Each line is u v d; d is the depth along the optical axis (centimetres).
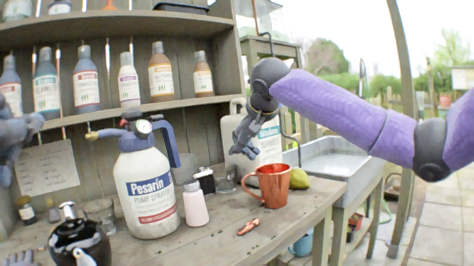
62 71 62.6
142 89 83.6
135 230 45.0
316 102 30.4
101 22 57.5
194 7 76.5
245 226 45.8
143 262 37.0
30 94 55.2
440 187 181.7
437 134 20.1
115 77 76.2
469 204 127.0
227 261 36.7
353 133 28.6
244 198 64.5
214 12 94.6
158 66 73.9
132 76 67.5
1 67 45.5
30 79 54.5
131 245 42.9
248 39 112.2
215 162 107.5
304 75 32.0
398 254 114.9
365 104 28.0
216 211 58.0
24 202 46.9
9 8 34.4
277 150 72.9
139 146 45.1
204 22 78.6
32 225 47.7
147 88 84.9
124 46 77.1
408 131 23.9
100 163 74.2
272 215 52.2
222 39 94.0
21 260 28.4
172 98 78.5
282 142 185.4
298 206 54.6
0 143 9.7
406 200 107.2
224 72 97.3
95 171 73.0
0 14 39.7
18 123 11.7
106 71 73.7
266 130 69.1
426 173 21.7
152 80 75.0
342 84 555.6
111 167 77.0
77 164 68.4
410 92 97.5
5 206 42.2
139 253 39.9
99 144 73.8
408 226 140.7
